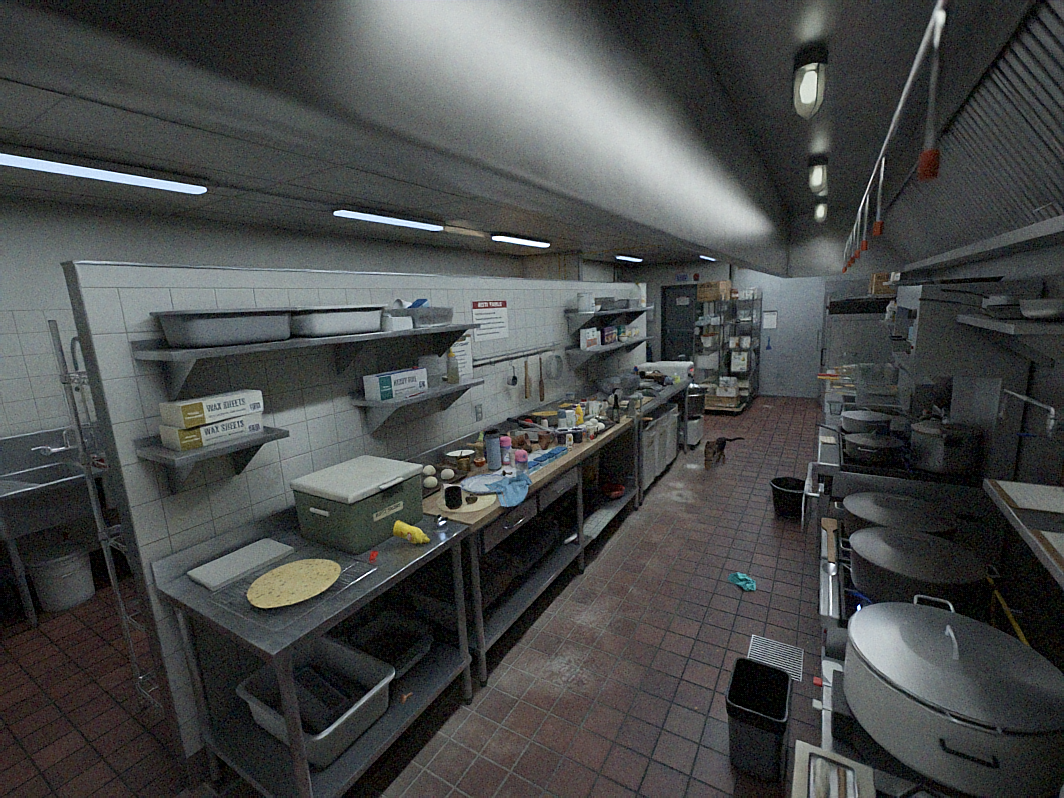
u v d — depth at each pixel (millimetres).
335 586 1666
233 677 2029
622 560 3472
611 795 1826
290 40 375
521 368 3827
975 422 2542
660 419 4696
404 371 2487
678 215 1344
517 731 2119
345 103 420
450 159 472
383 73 453
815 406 7838
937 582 1684
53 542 3474
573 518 3685
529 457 3038
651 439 4517
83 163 2500
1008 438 2242
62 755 2106
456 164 490
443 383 2834
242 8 344
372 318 2210
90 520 3645
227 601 1646
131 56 263
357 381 2482
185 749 1886
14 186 2973
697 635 2670
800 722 2100
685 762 1942
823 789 1097
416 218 4522
